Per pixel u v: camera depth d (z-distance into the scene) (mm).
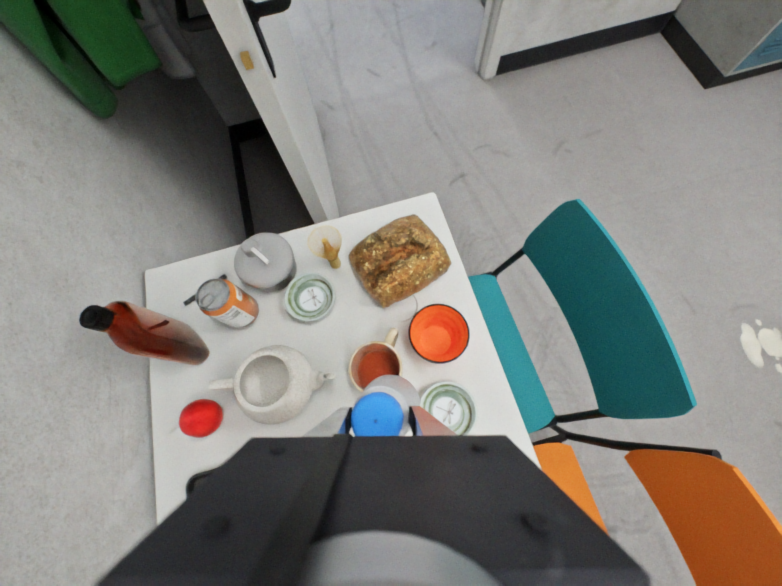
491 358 592
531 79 1740
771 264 1369
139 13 656
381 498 99
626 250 1422
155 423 590
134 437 571
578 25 1627
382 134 1683
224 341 629
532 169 1571
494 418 562
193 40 1253
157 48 965
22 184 499
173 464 567
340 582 52
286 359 531
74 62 584
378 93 1768
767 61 1544
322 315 609
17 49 556
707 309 1327
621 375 618
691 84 1673
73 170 602
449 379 585
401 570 59
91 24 541
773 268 1363
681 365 515
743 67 1537
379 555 62
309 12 1992
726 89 1652
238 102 1522
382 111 1728
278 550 63
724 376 1248
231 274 671
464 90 1742
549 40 1660
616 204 1491
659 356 544
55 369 470
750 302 1326
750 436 1183
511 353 889
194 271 678
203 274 674
